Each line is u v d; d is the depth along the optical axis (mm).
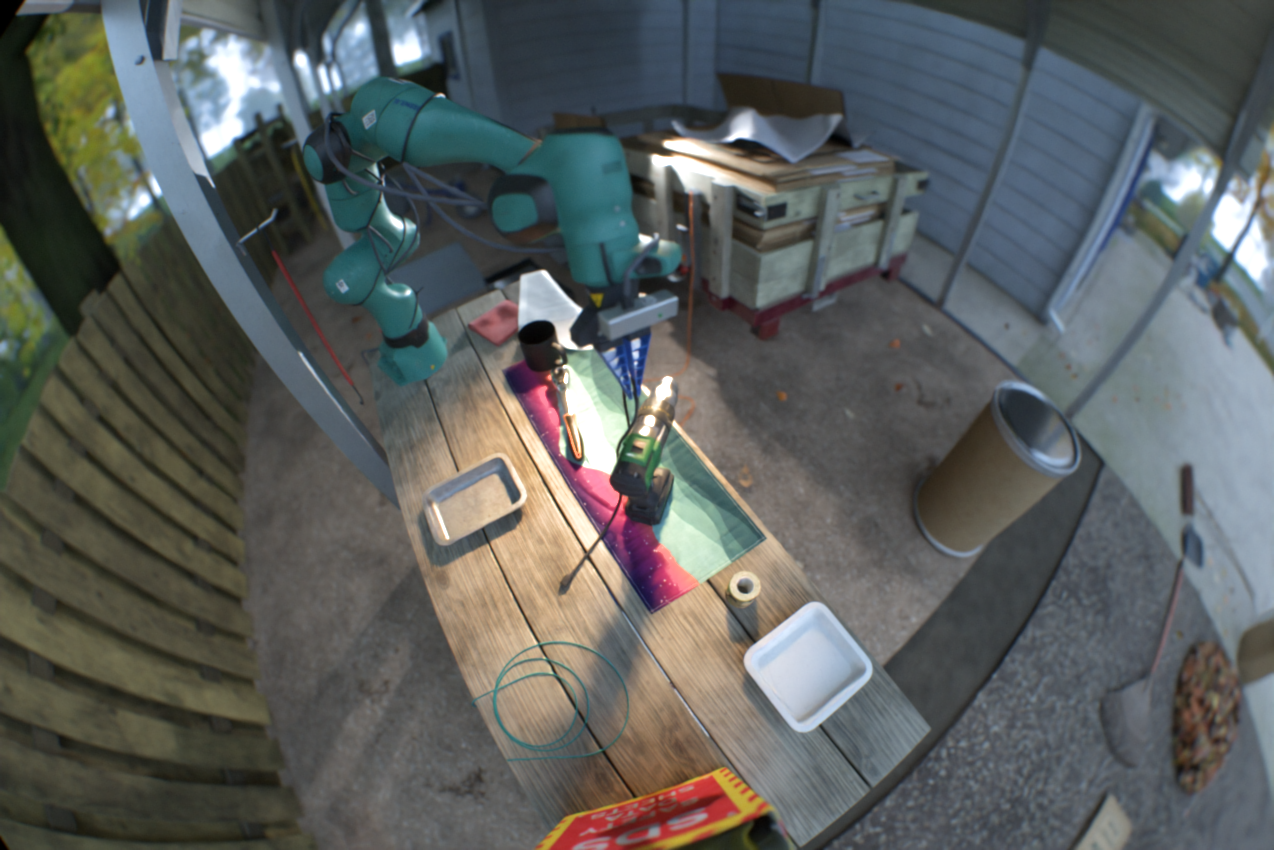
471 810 1037
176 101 219
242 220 2527
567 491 819
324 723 1150
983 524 1333
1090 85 1170
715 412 2020
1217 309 3377
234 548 1442
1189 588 1175
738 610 681
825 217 1437
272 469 1855
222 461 1660
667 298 476
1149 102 634
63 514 442
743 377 2149
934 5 1291
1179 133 1348
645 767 533
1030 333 2457
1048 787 868
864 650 624
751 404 2046
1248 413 2018
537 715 580
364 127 410
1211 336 3032
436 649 1386
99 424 738
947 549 1529
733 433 1948
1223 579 1096
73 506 517
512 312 1130
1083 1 552
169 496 1078
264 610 1395
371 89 384
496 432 904
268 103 33350
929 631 1403
